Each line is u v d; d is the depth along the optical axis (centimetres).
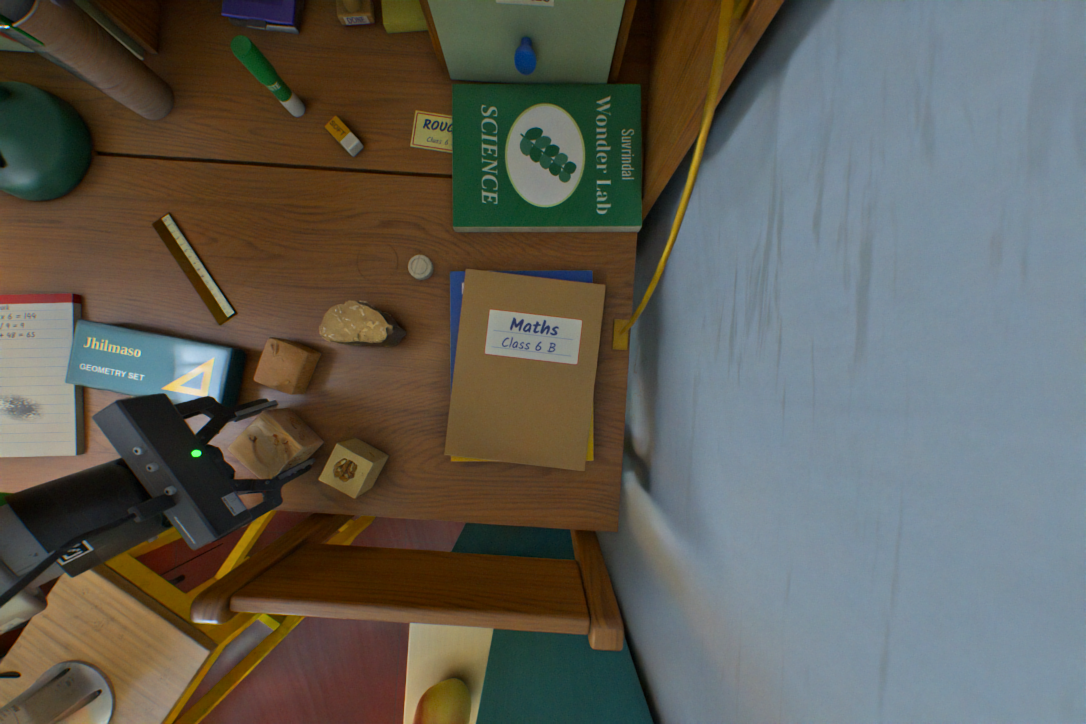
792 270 19.0
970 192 11.1
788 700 17.3
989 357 10.4
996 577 9.9
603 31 30.0
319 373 36.3
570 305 34.4
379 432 36.3
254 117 36.3
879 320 13.9
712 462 26.2
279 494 31.2
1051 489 9.0
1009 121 10.3
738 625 21.8
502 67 34.1
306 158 36.3
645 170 35.5
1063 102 9.2
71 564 20.0
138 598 54.0
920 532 11.9
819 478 16.3
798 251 18.6
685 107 25.5
